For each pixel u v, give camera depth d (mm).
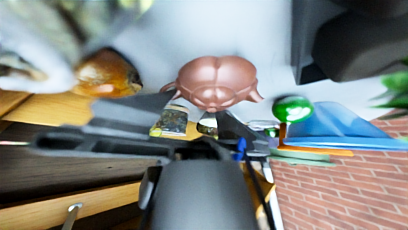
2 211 126
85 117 197
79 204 167
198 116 338
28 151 165
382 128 748
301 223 797
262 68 112
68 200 162
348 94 144
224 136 120
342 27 56
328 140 127
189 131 393
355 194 704
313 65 94
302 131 158
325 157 627
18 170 155
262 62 104
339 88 133
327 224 723
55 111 172
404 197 600
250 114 269
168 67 124
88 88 105
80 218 166
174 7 68
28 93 154
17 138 161
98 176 213
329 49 63
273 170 1055
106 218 206
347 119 135
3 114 137
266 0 60
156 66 124
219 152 56
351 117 136
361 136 117
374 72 57
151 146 61
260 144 96
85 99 203
